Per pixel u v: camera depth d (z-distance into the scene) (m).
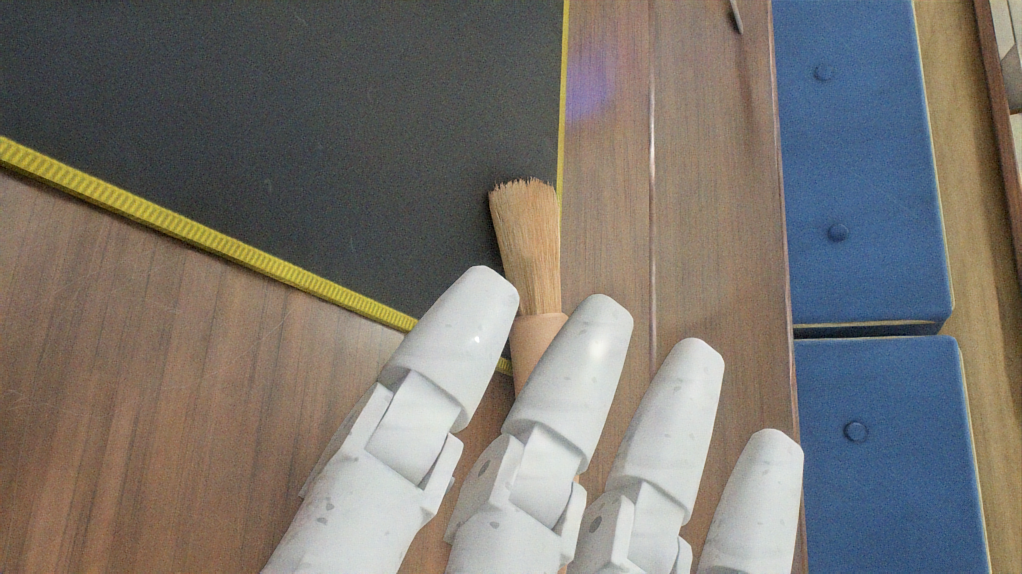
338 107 0.230
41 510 0.150
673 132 0.477
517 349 0.277
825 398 0.926
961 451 0.870
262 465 0.193
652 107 0.455
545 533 0.106
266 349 0.199
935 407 0.891
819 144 1.032
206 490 0.180
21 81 0.155
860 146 1.016
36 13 0.159
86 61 0.167
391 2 0.258
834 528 0.878
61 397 0.156
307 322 0.212
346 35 0.237
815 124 1.043
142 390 0.170
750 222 0.595
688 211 0.480
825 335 1.001
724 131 0.570
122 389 0.166
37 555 0.148
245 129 0.200
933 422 0.887
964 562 0.835
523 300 0.278
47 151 0.157
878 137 1.014
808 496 0.896
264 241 0.200
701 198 0.505
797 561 0.576
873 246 0.970
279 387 0.201
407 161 0.253
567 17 0.368
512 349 0.280
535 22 0.340
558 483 0.114
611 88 0.407
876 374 0.920
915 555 0.849
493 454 0.116
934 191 0.973
